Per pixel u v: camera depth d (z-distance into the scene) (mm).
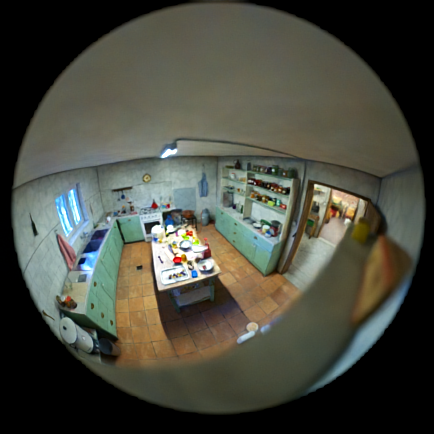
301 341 93
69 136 194
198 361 83
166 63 99
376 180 671
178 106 289
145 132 528
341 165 1109
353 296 125
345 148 410
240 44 65
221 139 896
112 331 733
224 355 95
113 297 1327
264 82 157
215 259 2836
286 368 53
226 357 92
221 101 269
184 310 1590
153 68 103
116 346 583
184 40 54
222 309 1657
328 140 410
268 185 2150
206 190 4118
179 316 1471
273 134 583
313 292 181
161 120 393
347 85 56
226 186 3642
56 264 564
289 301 1663
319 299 160
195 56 93
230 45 69
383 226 355
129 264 2348
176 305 1447
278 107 259
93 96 98
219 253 3043
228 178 3354
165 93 202
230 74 146
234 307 1691
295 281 2074
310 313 139
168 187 3638
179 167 3608
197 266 1482
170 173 3542
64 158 411
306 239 3489
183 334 1181
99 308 798
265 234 2273
